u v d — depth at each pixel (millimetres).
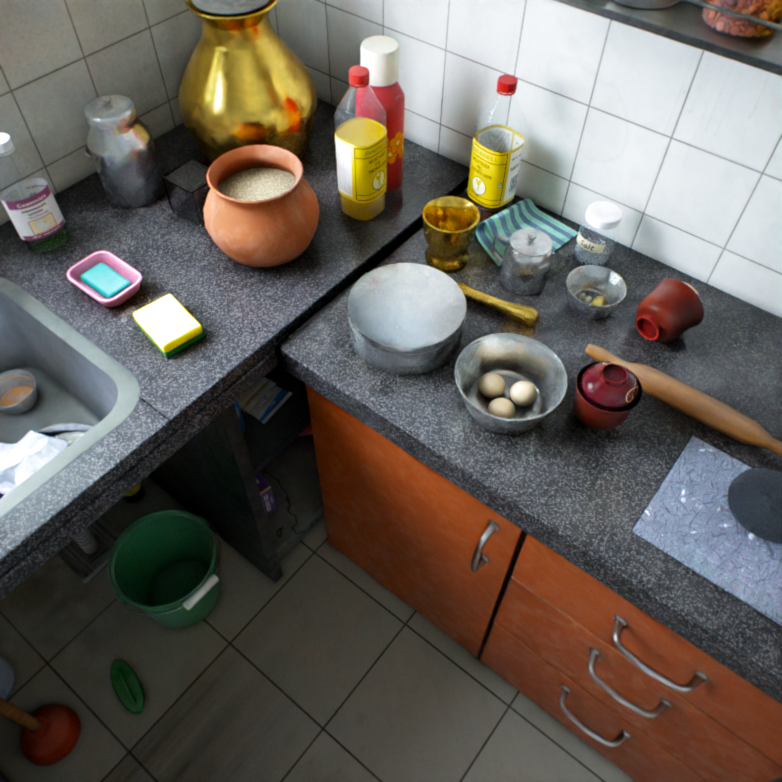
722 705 1000
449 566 1324
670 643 983
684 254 1235
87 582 1741
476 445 1027
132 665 1621
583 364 1125
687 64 1030
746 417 1015
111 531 1824
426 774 1489
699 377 1110
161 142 1459
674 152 1128
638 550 928
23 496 945
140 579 1681
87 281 1176
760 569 910
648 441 1034
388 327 1072
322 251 1255
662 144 1133
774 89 977
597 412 984
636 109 1123
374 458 1230
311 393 1226
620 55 1085
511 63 1215
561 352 1140
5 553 895
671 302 1096
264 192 1182
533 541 1050
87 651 1640
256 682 1600
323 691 1590
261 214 1125
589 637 1135
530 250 1160
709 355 1139
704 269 1229
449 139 1413
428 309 1096
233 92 1243
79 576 1748
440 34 1270
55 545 956
